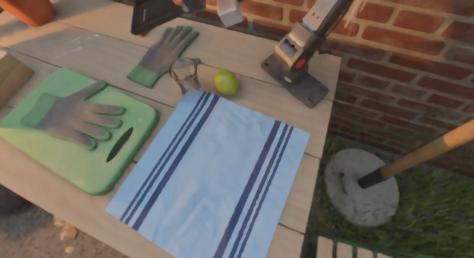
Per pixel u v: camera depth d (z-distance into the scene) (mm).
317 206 1114
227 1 304
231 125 574
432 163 1173
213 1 812
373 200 1057
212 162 528
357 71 838
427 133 979
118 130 553
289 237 445
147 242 450
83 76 646
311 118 579
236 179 506
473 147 950
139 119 567
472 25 562
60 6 867
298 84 616
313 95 603
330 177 1132
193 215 472
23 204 1145
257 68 671
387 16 624
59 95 615
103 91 616
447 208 1056
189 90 577
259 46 716
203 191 496
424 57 688
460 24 570
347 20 683
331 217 1086
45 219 1135
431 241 997
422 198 1085
